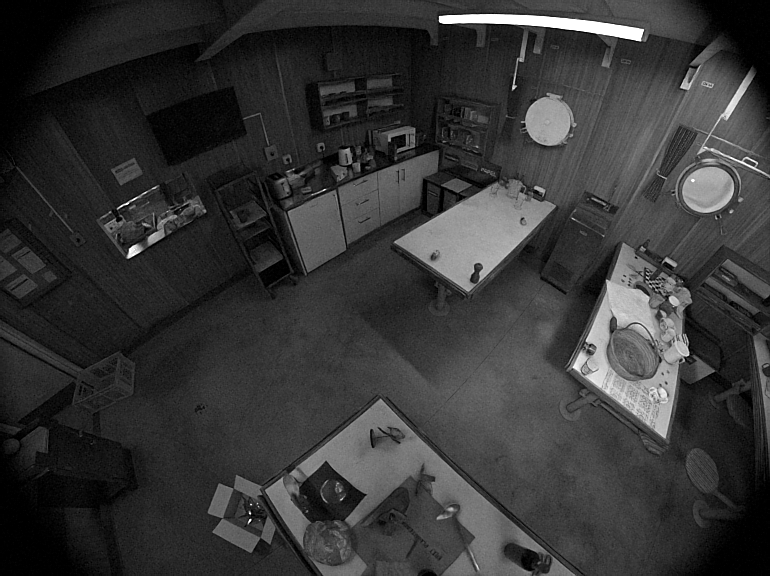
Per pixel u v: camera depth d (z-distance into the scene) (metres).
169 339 2.272
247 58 1.570
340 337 2.302
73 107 0.946
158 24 0.627
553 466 1.474
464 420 1.779
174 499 1.308
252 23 0.704
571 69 1.539
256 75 1.710
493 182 2.846
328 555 0.684
